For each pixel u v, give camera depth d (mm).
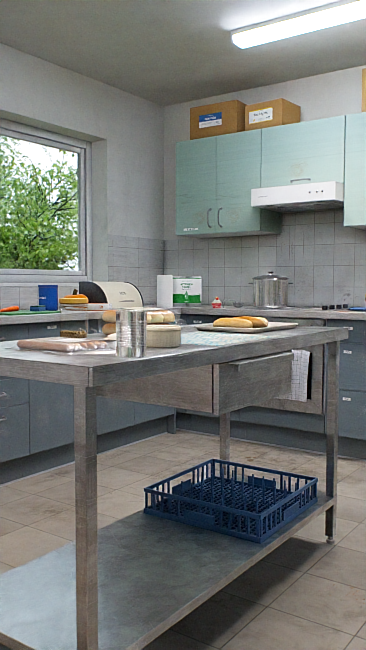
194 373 1794
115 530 2212
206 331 2311
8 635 1549
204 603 2098
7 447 3250
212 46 3859
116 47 3879
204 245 4992
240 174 4401
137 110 4886
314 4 3279
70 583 1819
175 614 1657
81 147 4628
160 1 3248
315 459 3834
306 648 1839
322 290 4434
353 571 2335
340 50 3920
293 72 4328
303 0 3233
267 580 2262
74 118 4339
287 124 4173
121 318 1468
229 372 1789
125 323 1464
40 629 1576
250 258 4756
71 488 3279
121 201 4775
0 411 3204
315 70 4287
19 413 3306
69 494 3185
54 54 3999
